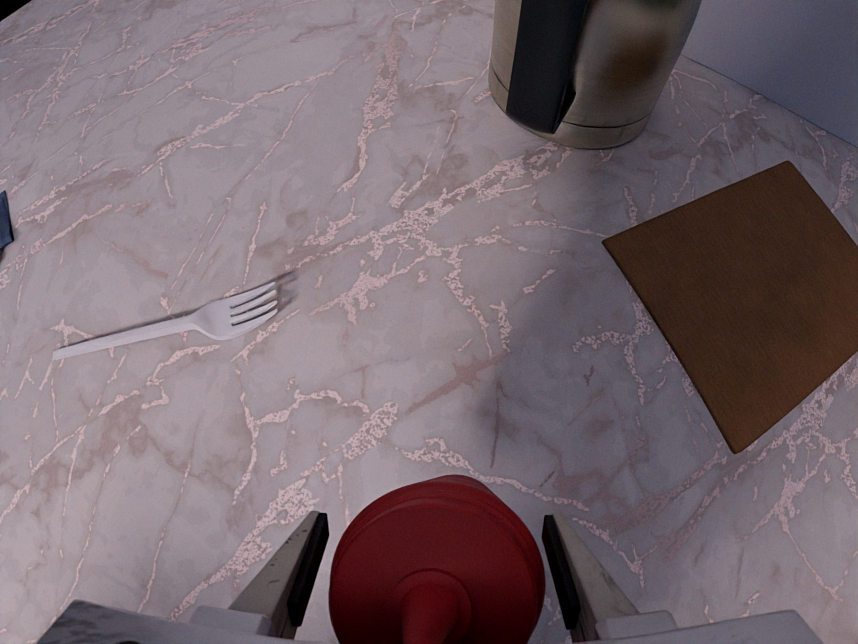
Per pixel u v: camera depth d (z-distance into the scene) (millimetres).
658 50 340
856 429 344
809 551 307
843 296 391
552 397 363
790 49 439
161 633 53
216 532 324
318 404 362
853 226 430
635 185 441
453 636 91
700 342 374
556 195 434
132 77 519
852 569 299
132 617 55
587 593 84
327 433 353
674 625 69
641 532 322
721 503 327
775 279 396
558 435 351
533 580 96
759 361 367
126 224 428
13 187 457
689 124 477
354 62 509
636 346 378
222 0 580
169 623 55
